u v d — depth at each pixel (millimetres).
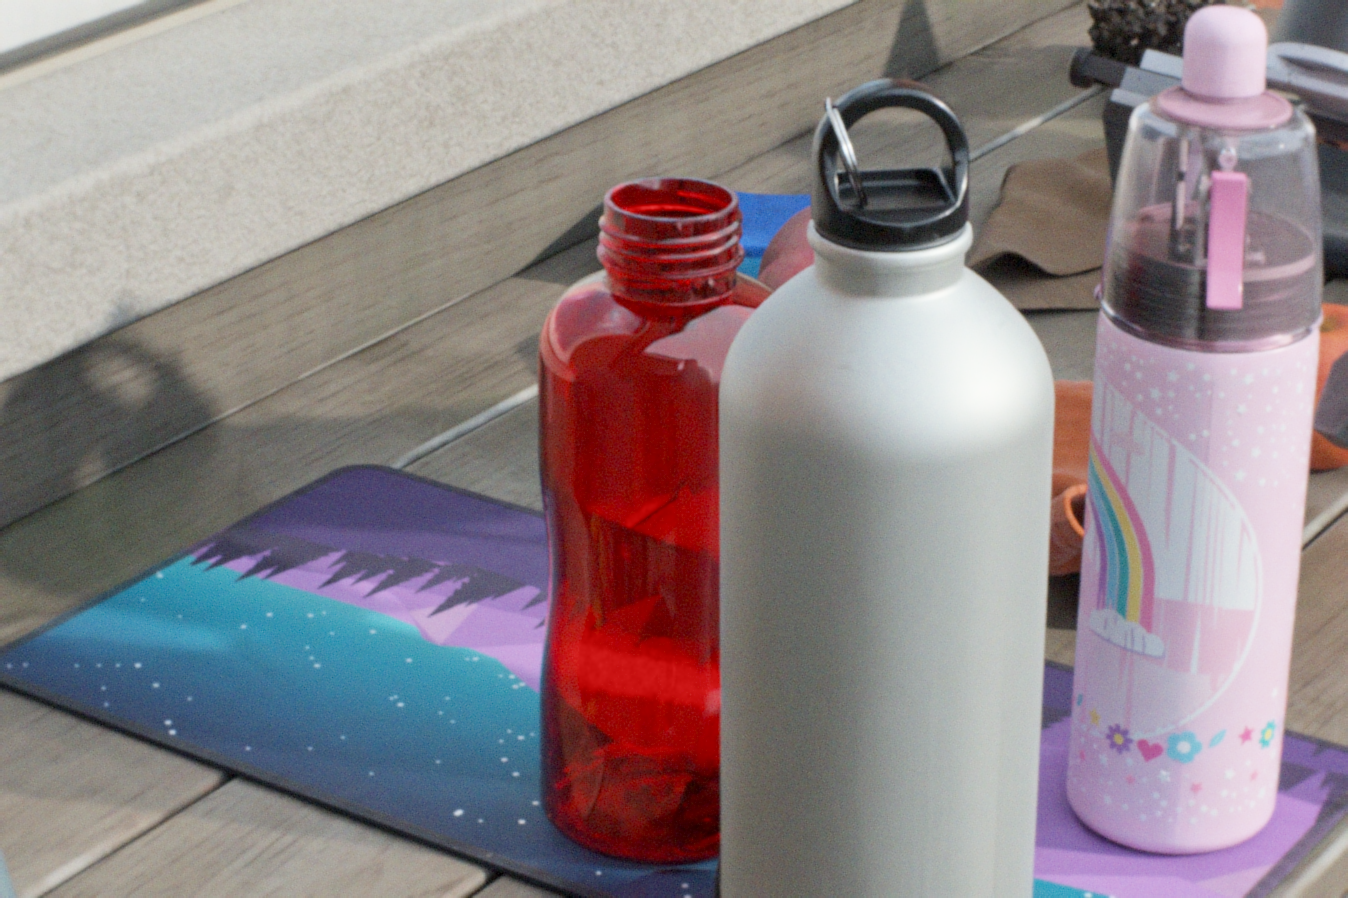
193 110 1257
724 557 831
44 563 1199
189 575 1185
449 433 1310
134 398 1269
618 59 1455
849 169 784
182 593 1172
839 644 808
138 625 1149
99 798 1046
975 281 810
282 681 1114
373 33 1349
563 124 1433
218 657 1129
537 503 1251
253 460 1283
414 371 1366
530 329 1409
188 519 1234
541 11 1399
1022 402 797
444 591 1177
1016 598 816
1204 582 977
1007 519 804
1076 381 1365
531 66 1402
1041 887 1000
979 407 789
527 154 1450
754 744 836
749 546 815
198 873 1006
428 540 1214
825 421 788
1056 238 1495
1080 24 1828
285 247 1293
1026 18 1816
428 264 1408
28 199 1169
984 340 796
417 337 1399
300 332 1346
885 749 818
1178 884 1001
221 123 1247
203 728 1083
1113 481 981
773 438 796
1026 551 814
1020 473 802
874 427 785
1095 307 1436
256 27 1356
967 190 795
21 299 1173
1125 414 970
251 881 1002
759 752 835
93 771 1061
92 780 1056
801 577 805
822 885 838
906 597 801
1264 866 1011
